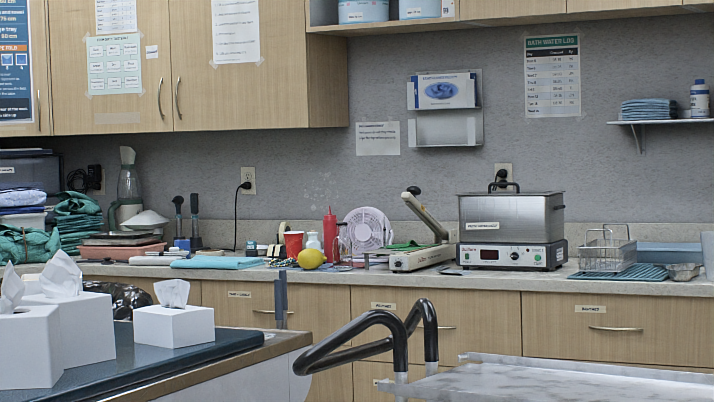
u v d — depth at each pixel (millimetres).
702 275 3764
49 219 5204
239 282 4335
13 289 2289
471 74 4476
